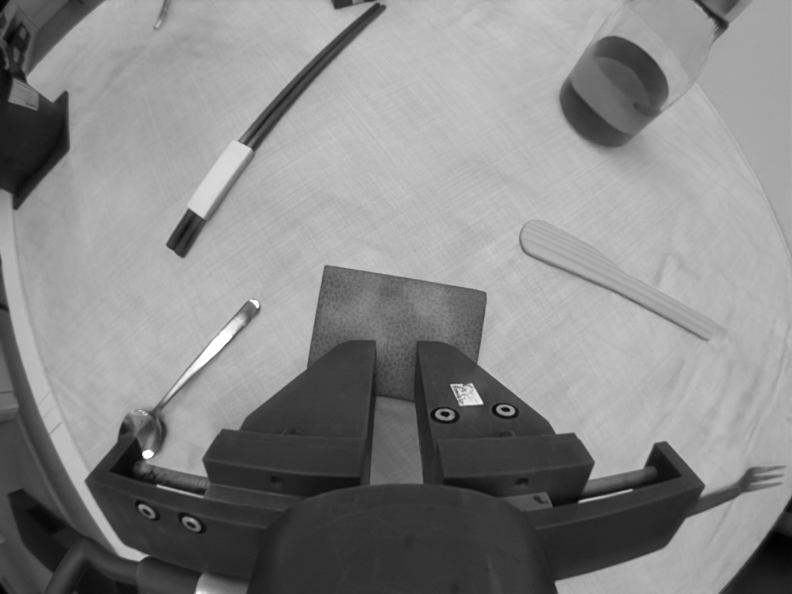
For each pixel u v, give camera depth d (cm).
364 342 14.6
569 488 6.9
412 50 21.5
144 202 19.8
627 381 19.7
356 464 6.9
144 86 20.8
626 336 20.0
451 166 20.7
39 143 17.6
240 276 19.6
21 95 13.3
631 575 18.2
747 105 18.8
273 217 20.0
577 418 19.4
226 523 5.7
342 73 21.2
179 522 5.7
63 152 19.6
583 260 19.8
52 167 19.7
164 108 20.6
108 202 19.7
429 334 17.3
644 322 20.2
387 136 20.7
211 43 21.3
